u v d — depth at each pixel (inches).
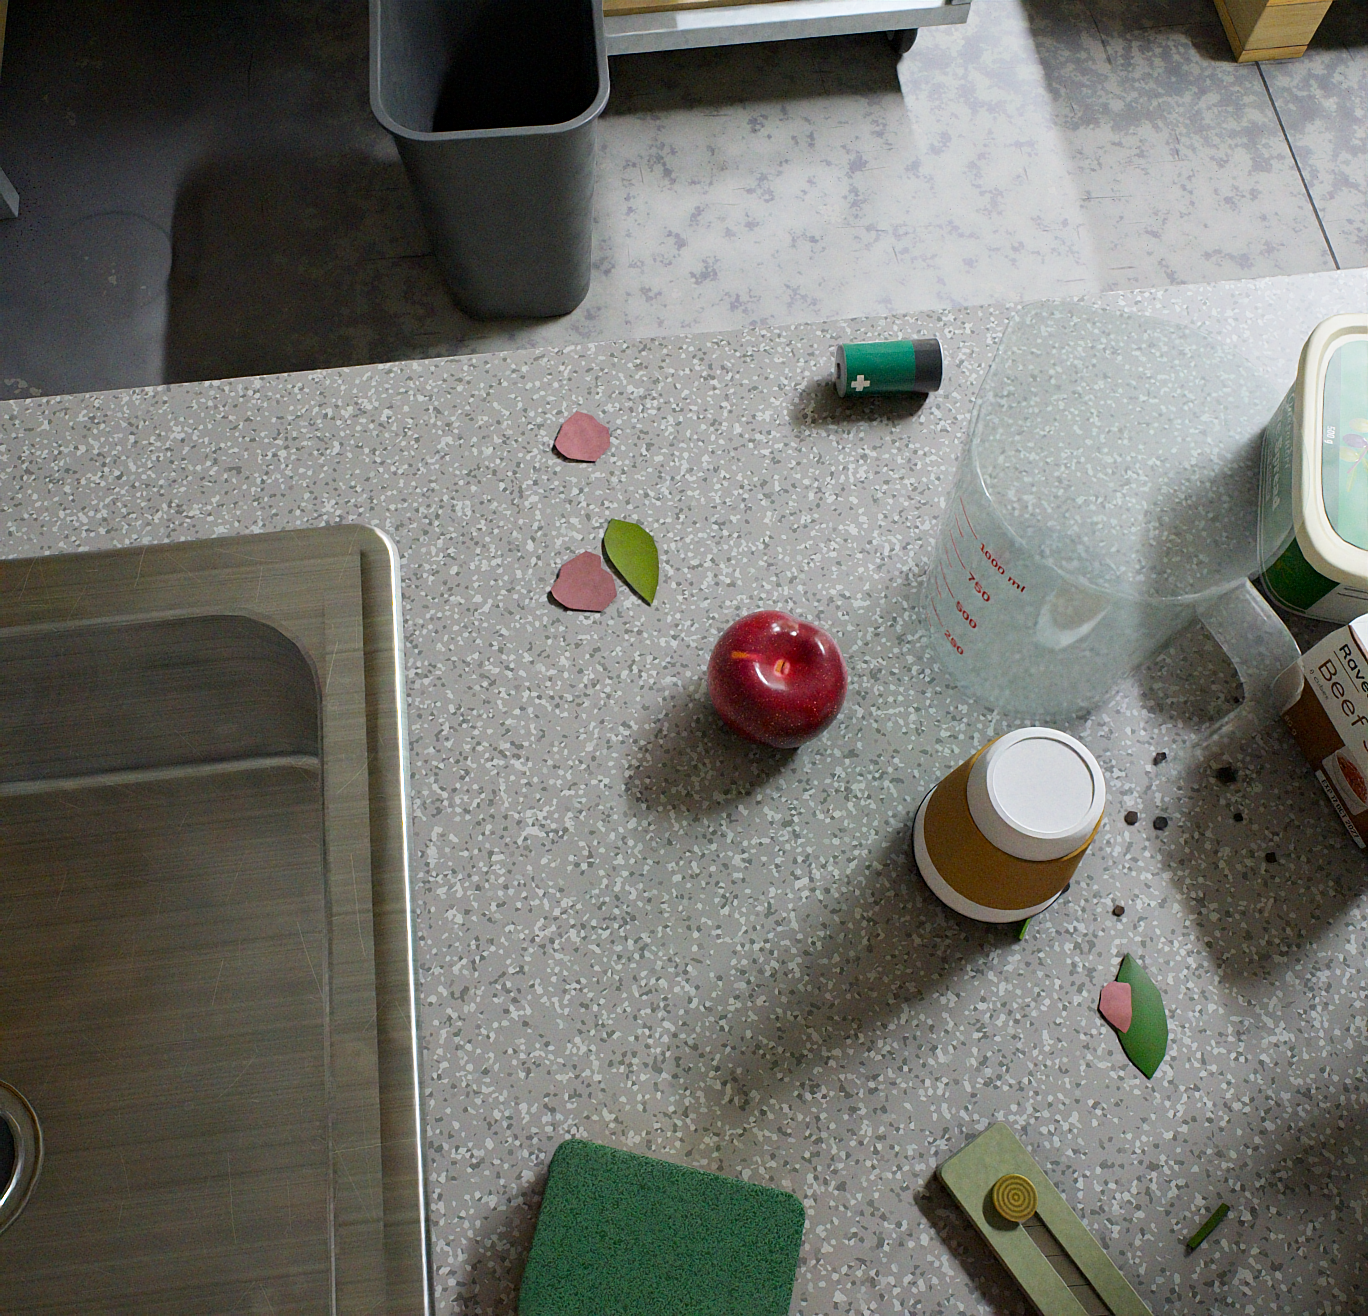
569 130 55.02
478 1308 19.09
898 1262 19.31
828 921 21.25
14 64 76.41
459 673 22.94
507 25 65.93
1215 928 21.18
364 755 22.27
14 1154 26.18
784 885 21.48
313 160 73.55
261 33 77.28
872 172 73.07
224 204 72.36
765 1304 17.97
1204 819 21.88
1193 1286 19.17
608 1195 18.51
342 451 24.69
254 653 24.81
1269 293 26.02
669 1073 20.35
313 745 28.67
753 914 21.30
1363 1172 19.76
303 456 24.65
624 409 25.03
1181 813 21.92
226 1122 26.41
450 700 22.75
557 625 23.29
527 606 23.43
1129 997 20.66
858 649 23.09
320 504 24.25
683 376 25.31
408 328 69.12
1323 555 21.00
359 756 22.26
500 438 24.79
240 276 70.46
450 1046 20.51
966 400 25.08
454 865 21.62
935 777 22.18
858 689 22.80
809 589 23.54
